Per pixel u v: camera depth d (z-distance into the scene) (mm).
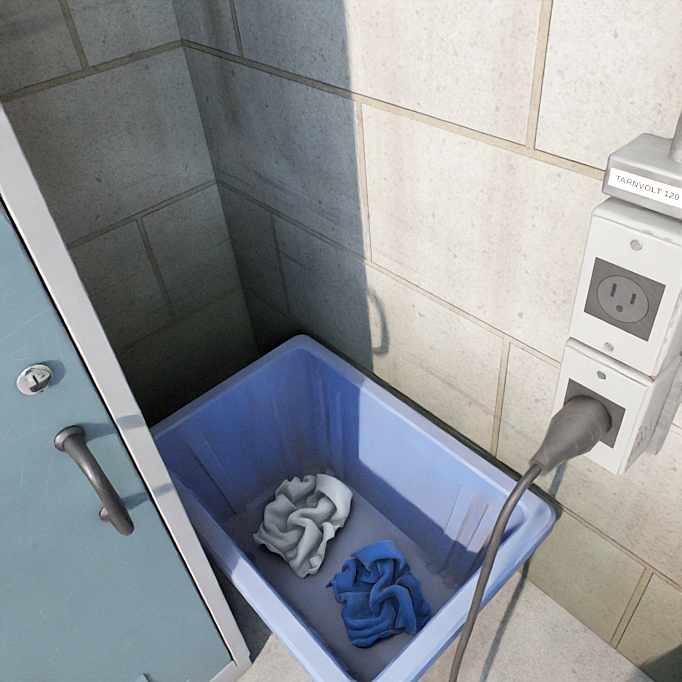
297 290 937
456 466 758
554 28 433
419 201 629
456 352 711
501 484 718
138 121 829
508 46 467
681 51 380
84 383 419
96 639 547
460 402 757
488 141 526
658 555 626
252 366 903
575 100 448
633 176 396
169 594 591
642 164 389
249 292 1080
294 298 958
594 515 671
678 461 545
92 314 399
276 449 969
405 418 805
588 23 414
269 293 1019
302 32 634
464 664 778
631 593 691
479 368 694
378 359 856
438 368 756
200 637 663
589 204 483
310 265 867
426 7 505
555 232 521
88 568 500
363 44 578
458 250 622
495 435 736
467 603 617
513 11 450
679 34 377
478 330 662
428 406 818
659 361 436
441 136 563
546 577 811
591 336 466
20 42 696
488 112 511
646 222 396
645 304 417
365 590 843
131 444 472
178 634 631
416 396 829
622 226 401
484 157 538
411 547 894
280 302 1004
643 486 593
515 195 533
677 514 578
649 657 727
